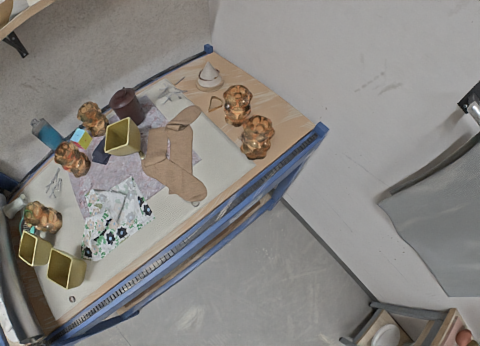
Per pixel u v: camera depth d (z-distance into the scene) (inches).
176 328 40.39
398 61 11.98
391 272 29.48
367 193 25.58
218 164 21.83
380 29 11.33
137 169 21.33
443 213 12.51
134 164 21.58
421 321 26.32
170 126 22.81
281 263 48.18
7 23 6.52
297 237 50.96
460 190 10.08
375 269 33.97
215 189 20.67
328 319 41.36
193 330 40.44
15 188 19.52
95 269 16.61
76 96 21.79
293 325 41.18
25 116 16.83
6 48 9.47
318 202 38.92
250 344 39.15
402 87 13.19
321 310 42.57
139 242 18.18
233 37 26.94
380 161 20.58
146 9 19.49
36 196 19.51
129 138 18.73
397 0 8.32
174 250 17.99
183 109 24.94
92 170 21.19
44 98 17.83
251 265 47.99
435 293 20.27
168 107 25.24
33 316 11.70
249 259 48.62
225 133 23.56
